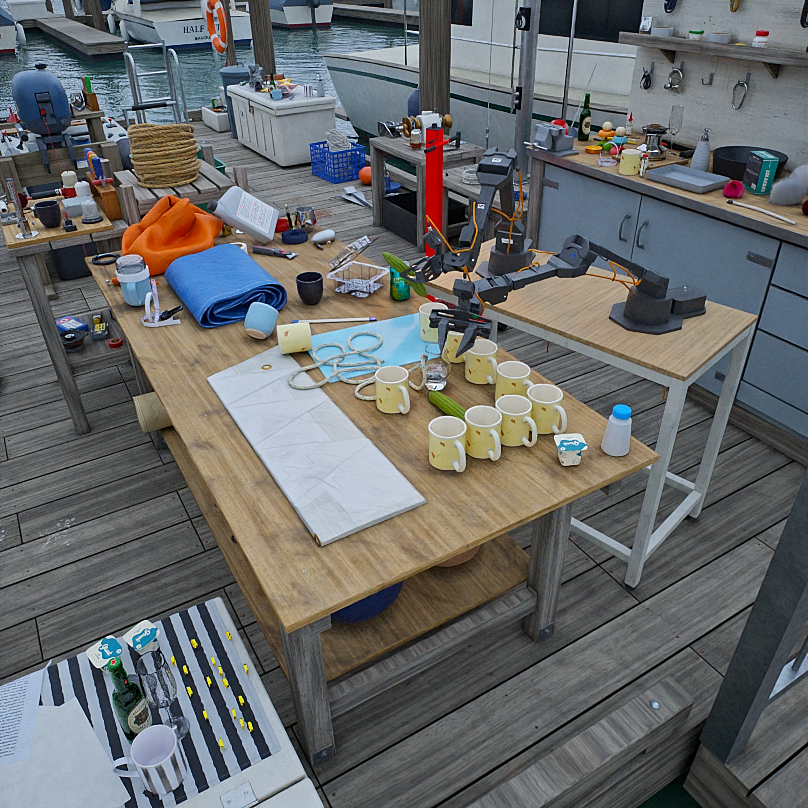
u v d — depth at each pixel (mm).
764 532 2409
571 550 2359
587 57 5602
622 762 1684
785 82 2880
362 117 8878
